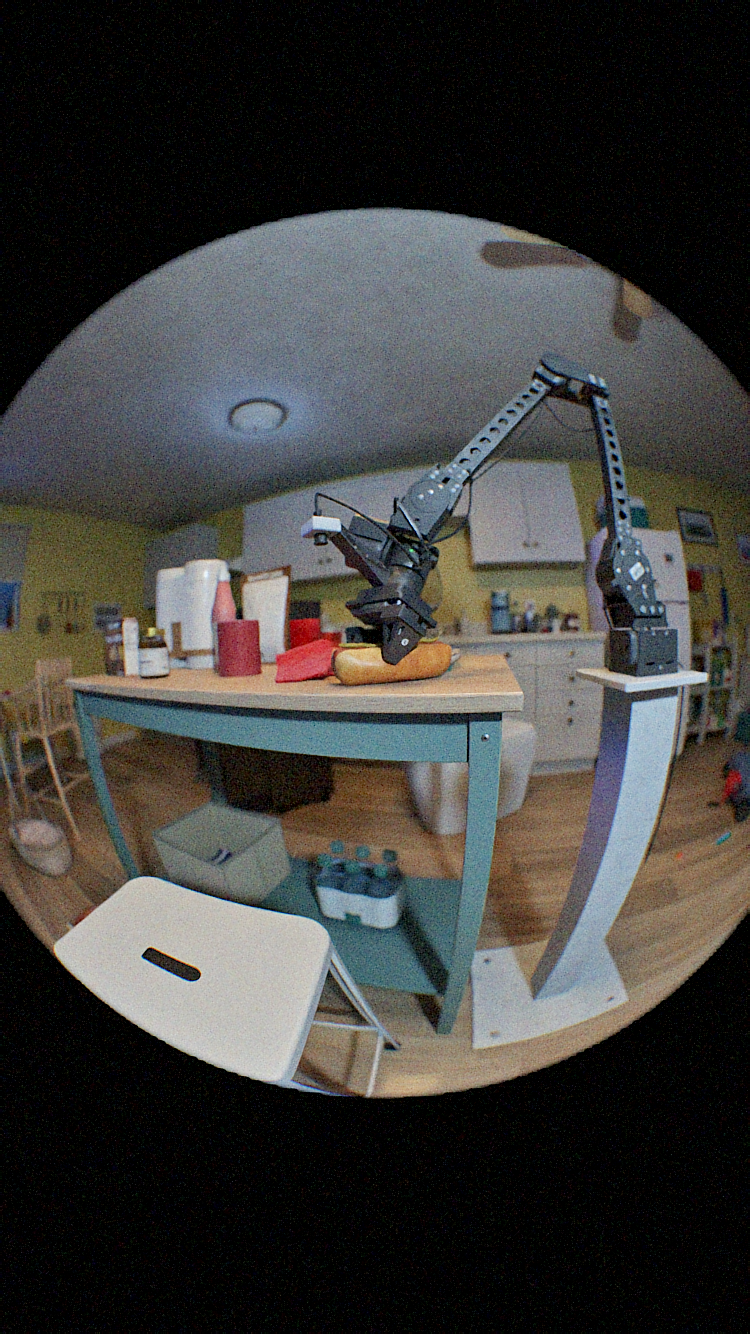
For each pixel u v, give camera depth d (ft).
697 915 1.401
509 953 2.197
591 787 5.663
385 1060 0.959
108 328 1.399
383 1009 1.665
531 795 5.892
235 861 2.248
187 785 6.696
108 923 0.588
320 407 5.674
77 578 7.747
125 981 0.336
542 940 2.286
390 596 1.340
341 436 6.985
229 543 10.660
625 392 3.886
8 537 4.527
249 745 1.441
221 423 5.554
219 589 2.278
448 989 1.234
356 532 1.511
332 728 1.319
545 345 3.336
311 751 1.352
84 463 4.893
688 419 3.668
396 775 7.659
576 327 2.600
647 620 1.324
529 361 3.897
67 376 1.826
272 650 2.826
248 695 1.321
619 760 1.388
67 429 3.316
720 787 3.727
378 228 1.072
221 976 0.560
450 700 1.105
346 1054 1.031
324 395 5.258
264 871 2.573
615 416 4.874
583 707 6.280
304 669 1.716
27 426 2.144
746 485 4.722
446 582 8.813
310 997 0.550
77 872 2.570
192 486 8.264
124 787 5.978
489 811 1.148
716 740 5.793
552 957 1.525
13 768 4.676
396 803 6.229
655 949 1.358
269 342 3.431
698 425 3.646
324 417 6.080
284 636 2.836
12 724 4.530
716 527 6.141
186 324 2.359
